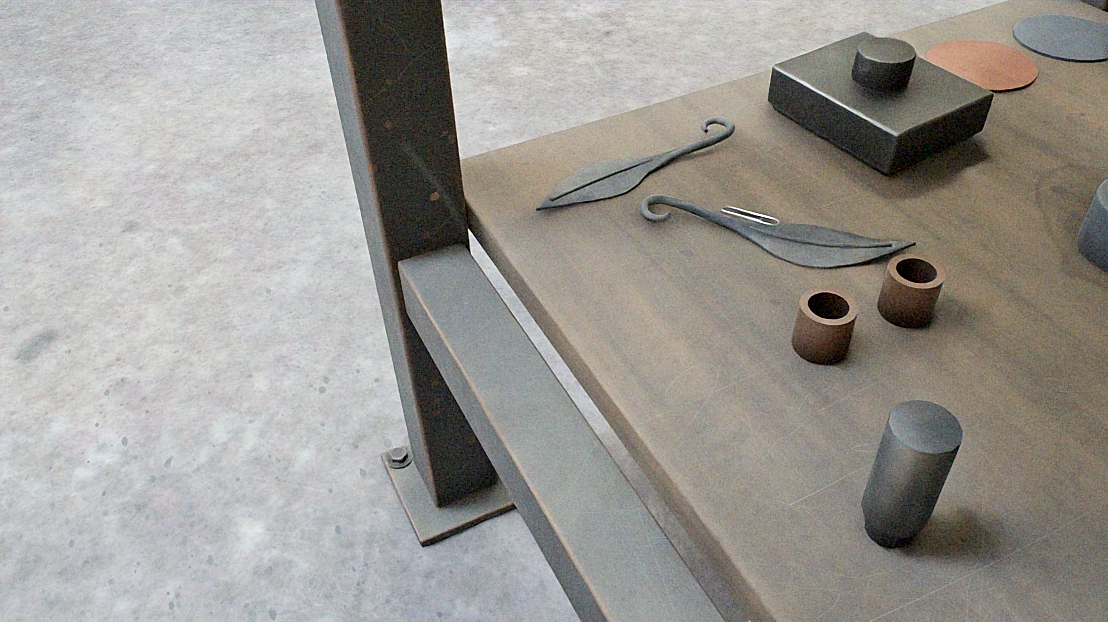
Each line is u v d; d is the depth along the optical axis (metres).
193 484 0.695
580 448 0.404
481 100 1.114
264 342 0.808
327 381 0.771
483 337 0.459
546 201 0.497
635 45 1.210
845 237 0.471
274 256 0.899
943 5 1.272
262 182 0.996
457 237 0.516
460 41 1.234
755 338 0.421
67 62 1.221
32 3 1.367
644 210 0.482
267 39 1.255
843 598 0.323
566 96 1.115
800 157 0.531
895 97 0.520
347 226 0.932
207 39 1.260
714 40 1.214
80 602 0.623
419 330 0.511
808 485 0.359
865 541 0.340
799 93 0.542
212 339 0.813
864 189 0.506
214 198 0.976
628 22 1.262
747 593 0.333
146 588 0.630
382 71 0.434
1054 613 0.317
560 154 0.541
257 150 1.044
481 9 1.307
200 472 0.703
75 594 0.628
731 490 0.359
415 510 0.661
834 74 0.541
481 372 0.441
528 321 0.818
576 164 0.533
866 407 0.388
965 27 0.647
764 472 0.365
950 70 0.598
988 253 0.462
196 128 1.084
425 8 0.425
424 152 0.472
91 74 1.193
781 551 0.338
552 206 0.495
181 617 0.613
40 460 0.716
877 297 0.440
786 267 0.458
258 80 1.168
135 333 0.822
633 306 0.440
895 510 0.318
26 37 1.281
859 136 0.514
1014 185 0.504
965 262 0.457
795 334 0.410
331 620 0.608
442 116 0.464
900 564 0.332
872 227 0.480
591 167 0.527
